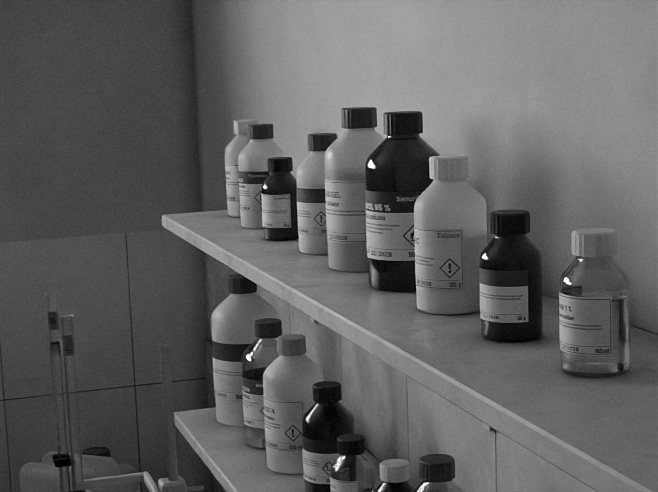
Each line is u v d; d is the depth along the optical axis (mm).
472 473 1422
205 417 1931
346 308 1188
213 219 1847
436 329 1087
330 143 1492
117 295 2589
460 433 1445
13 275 2523
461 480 1453
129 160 2562
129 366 2614
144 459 2648
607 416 820
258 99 2139
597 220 1120
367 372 1729
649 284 1049
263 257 1495
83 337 2579
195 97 2584
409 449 1602
